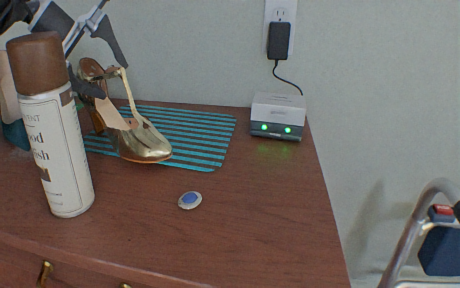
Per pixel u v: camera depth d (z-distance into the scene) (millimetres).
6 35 785
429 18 503
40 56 289
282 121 514
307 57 608
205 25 635
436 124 586
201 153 501
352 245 792
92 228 362
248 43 628
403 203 692
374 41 555
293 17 576
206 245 333
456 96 547
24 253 386
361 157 672
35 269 398
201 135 557
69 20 410
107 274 328
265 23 596
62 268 373
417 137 612
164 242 339
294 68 626
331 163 700
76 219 377
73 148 350
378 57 566
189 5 625
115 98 755
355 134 652
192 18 636
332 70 605
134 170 469
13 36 780
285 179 433
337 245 322
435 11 493
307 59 610
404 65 557
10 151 538
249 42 627
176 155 499
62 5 701
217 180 438
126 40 700
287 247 325
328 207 377
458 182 624
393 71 569
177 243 337
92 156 511
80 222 372
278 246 327
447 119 573
